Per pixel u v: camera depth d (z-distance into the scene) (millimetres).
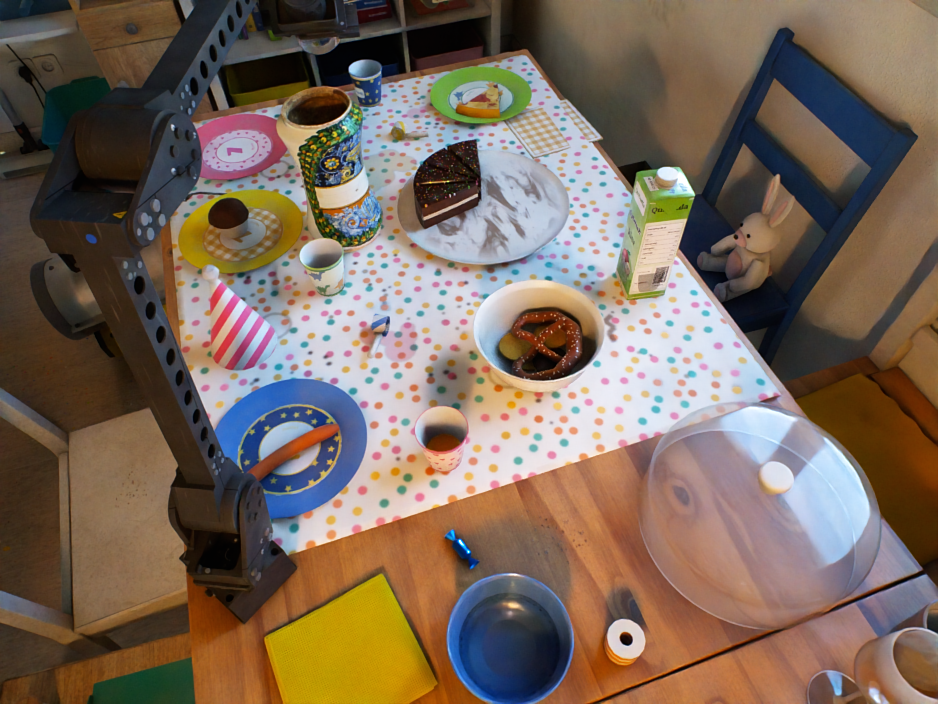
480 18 2646
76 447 1318
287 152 1401
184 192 558
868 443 1235
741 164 1721
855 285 1460
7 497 1754
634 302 1124
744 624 806
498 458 950
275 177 1351
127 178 536
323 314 1124
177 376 638
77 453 1309
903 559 850
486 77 1551
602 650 792
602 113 2388
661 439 873
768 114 1576
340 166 1069
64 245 504
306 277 1177
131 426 1344
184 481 711
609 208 1268
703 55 1749
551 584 841
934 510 1153
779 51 1426
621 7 2072
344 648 792
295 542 881
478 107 1458
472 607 796
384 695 757
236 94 2453
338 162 1060
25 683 1057
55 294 1787
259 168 1351
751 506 898
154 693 1042
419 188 1214
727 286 1486
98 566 1170
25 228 2400
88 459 1301
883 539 867
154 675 1059
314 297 1148
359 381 1038
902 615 809
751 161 1680
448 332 1094
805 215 1549
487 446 963
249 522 741
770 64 1449
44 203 500
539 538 878
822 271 1429
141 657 1077
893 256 1342
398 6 2397
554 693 765
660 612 817
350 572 856
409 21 2470
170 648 1084
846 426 1261
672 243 1031
